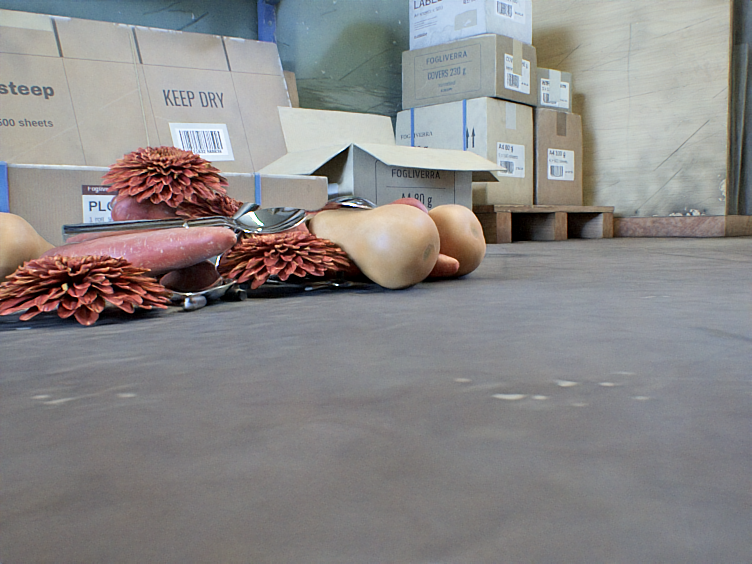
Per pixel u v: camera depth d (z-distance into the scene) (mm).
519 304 441
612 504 128
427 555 110
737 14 2111
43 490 139
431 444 165
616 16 2132
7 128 1250
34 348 306
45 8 1396
